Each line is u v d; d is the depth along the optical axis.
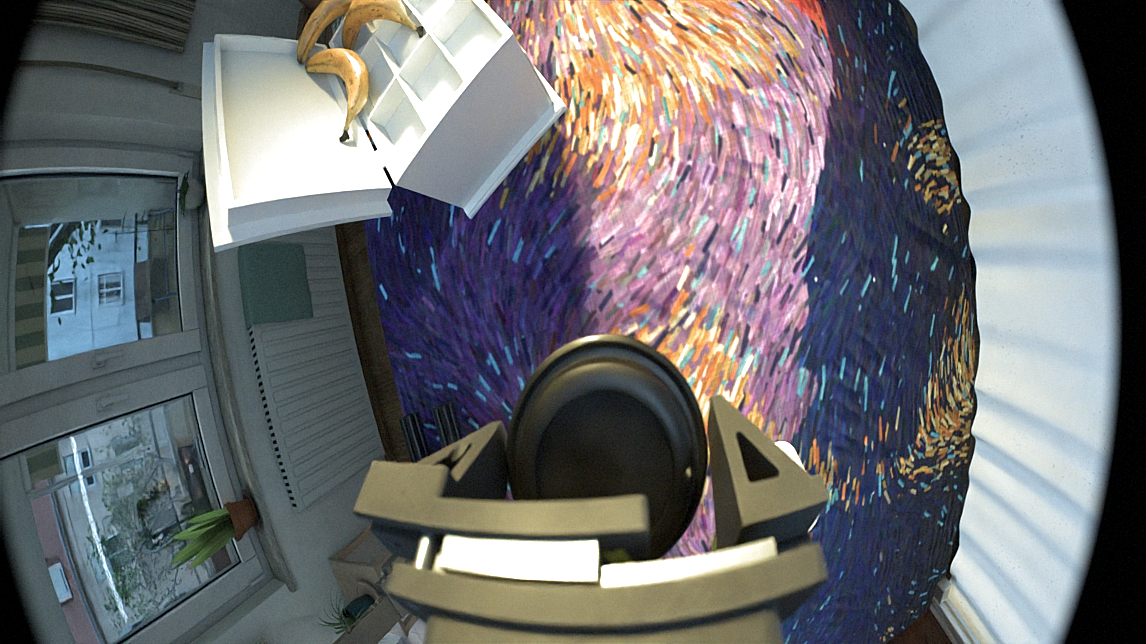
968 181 0.228
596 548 0.066
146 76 0.417
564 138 0.469
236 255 0.957
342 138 0.337
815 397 0.397
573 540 0.068
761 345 0.418
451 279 0.541
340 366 1.348
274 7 0.994
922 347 0.321
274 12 1.019
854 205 0.351
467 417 0.557
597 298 0.479
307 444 1.072
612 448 0.112
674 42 0.407
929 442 0.318
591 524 0.068
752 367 0.425
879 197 0.333
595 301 0.480
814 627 0.408
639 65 0.427
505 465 0.131
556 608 0.056
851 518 0.382
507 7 0.469
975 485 0.242
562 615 0.055
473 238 0.523
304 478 1.014
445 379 0.562
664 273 0.450
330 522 1.155
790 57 0.355
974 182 0.211
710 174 0.417
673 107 0.421
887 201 0.327
